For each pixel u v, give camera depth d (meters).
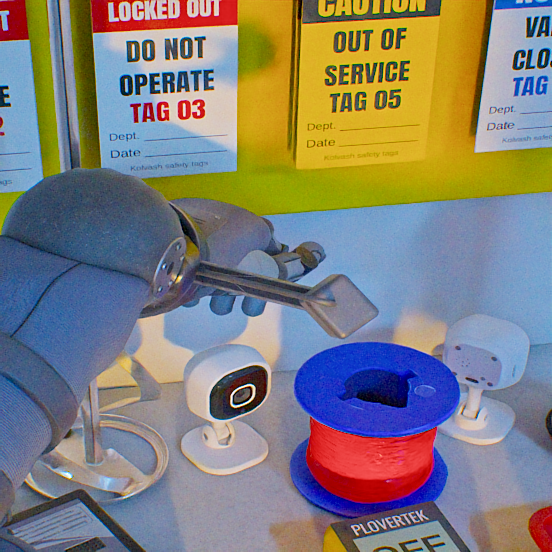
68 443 0.872
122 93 0.753
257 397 0.835
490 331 0.850
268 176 0.830
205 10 0.732
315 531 0.813
